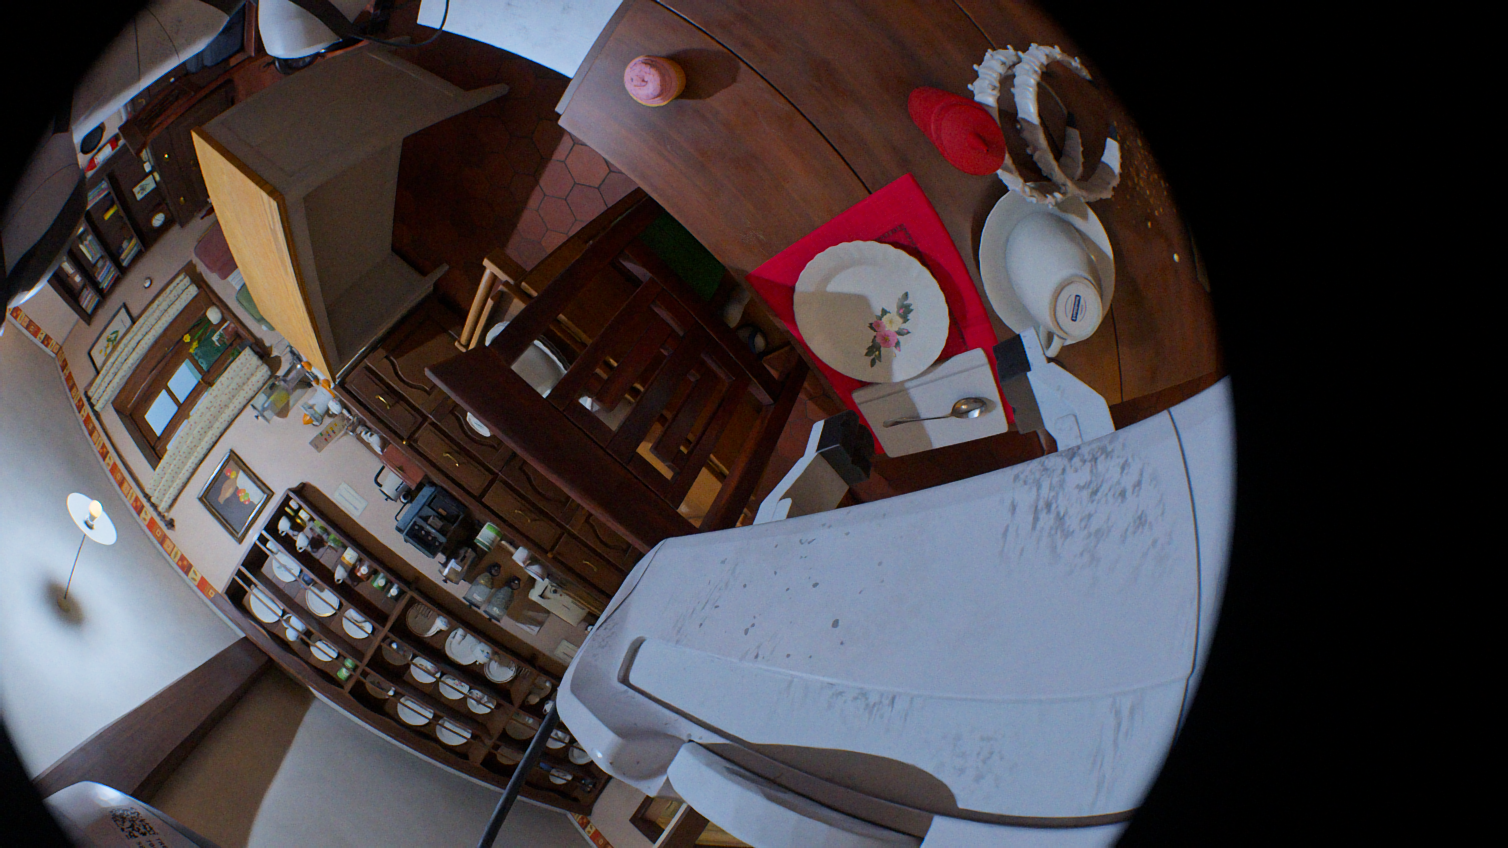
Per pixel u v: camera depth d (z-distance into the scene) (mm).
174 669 938
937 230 256
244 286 1685
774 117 272
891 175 249
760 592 82
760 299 476
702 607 98
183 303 1676
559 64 391
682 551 127
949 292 297
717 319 595
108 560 921
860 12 120
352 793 1255
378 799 1350
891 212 278
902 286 331
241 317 1997
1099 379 186
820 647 58
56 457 737
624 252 546
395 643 2073
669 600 114
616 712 86
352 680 1863
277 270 896
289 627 1801
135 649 763
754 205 373
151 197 1239
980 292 268
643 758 69
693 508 908
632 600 132
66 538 624
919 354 370
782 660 64
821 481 112
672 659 97
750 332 1124
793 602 72
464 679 2174
